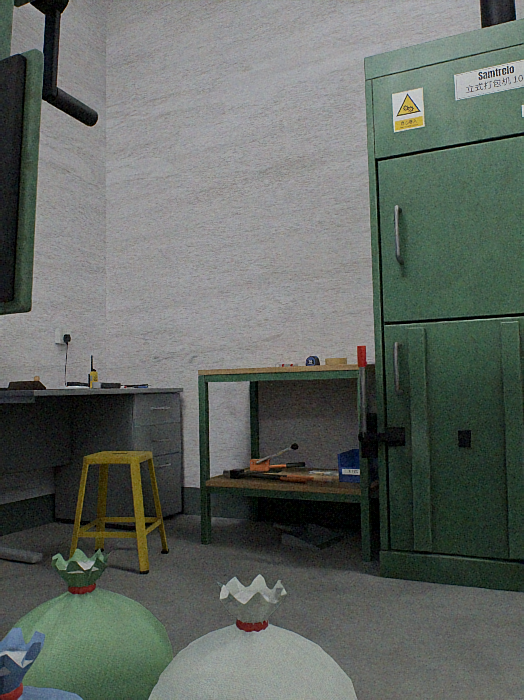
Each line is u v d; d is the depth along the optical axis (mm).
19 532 3193
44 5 909
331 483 2726
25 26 3408
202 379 2927
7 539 3043
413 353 2290
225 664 1029
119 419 3241
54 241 3552
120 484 3221
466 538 2215
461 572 2198
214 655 1051
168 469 3433
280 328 3378
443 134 2312
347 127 3252
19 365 3284
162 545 2766
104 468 2767
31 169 623
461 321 2256
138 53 3905
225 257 3552
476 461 2212
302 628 1852
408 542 2307
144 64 3879
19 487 3243
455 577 2207
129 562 2608
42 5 908
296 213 3364
